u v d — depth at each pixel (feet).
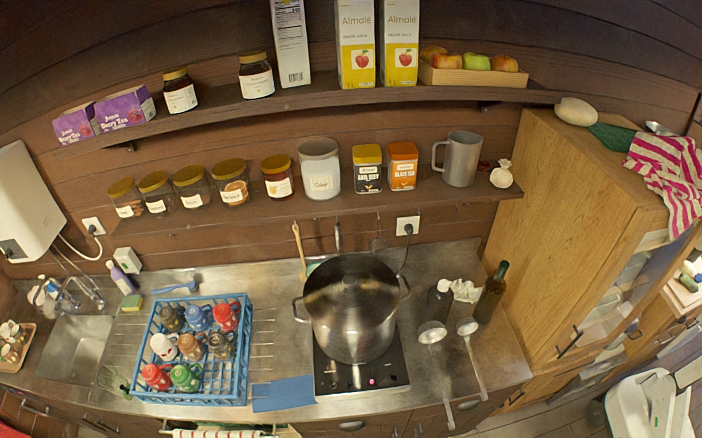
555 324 2.705
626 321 2.965
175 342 3.249
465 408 3.032
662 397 3.151
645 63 2.527
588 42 2.419
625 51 2.451
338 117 2.848
